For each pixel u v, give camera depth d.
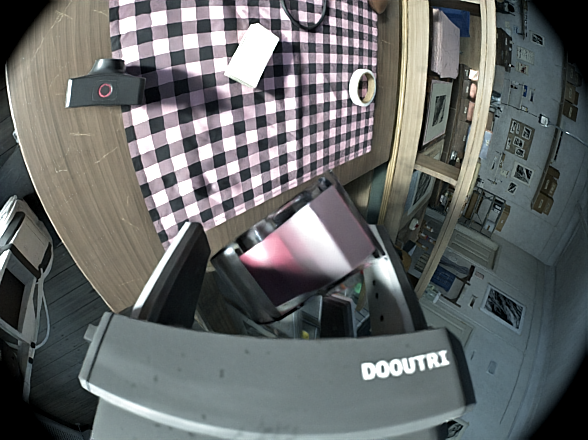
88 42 0.165
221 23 0.271
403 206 0.937
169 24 0.225
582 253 2.073
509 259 3.912
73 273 0.953
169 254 0.089
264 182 0.476
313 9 0.352
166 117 0.294
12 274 0.278
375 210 1.100
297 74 0.402
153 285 0.075
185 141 0.331
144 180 0.311
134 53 0.217
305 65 0.410
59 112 0.182
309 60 0.410
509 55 2.635
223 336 0.050
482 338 2.724
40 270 0.366
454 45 0.836
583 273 1.835
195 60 0.280
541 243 3.588
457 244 4.695
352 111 0.565
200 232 0.106
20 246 0.304
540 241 3.603
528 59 2.340
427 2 0.467
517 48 2.408
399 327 0.065
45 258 0.386
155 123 0.286
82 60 0.173
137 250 0.345
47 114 0.170
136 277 0.360
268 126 0.423
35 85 0.138
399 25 0.585
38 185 0.193
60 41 0.135
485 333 2.776
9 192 0.483
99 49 0.181
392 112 0.708
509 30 2.310
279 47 0.355
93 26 0.157
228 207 0.442
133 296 0.367
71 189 0.234
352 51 0.470
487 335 2.737
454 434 1.691
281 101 0.415
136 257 0.348
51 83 0.155
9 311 0.223
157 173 0.321
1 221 0.270
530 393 1.624
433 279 3.704
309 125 0.490
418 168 0.822
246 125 0.391
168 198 0.351
